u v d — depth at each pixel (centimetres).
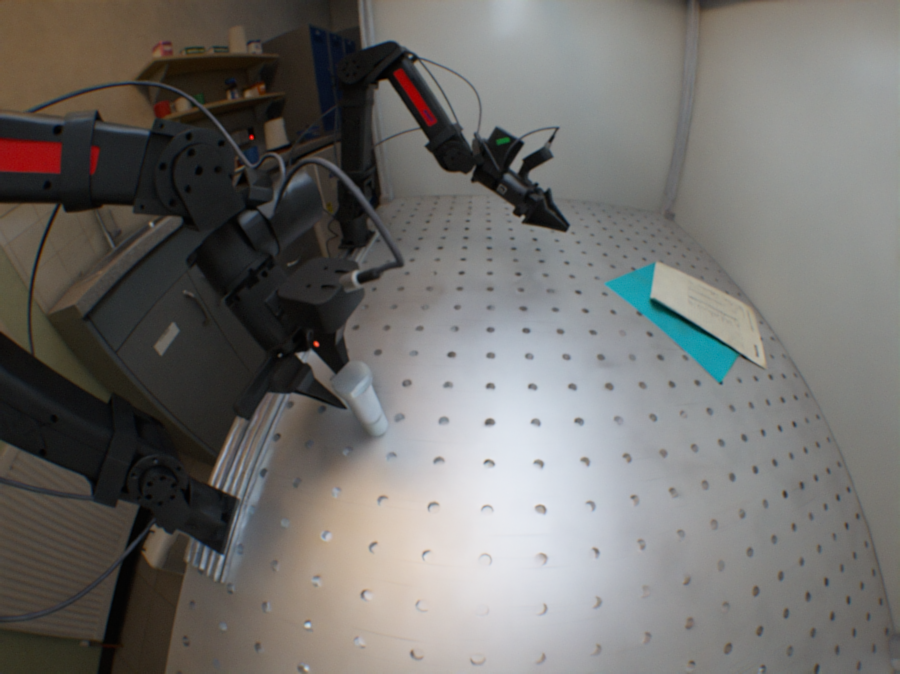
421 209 79.8
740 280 49.2
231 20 70.6
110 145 5.7
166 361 59.8
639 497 23.9
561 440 30.0
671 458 26.3
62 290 37.0
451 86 63.1
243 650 12.1
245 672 10.3
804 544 12.2
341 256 58.0
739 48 23.7
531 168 44.0
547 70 56.7
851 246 16.0
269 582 18.5
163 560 44.8
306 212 20.9
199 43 61.0
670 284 50.1
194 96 71.0
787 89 17.9
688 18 31.3
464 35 51.4
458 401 34.5
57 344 35.9
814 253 25.1
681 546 19.0
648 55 45.6
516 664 14.0
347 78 34.6
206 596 15.2
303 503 25.3
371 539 23.2
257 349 108.0
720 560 16.4
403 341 42.0
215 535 18.2
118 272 38.6
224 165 13.1
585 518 23.5
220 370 85.1
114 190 7.2
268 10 92.3
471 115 69.2
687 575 16.8
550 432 30.8
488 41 52.3
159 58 38.1
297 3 113.9
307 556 21.2
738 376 32.7
